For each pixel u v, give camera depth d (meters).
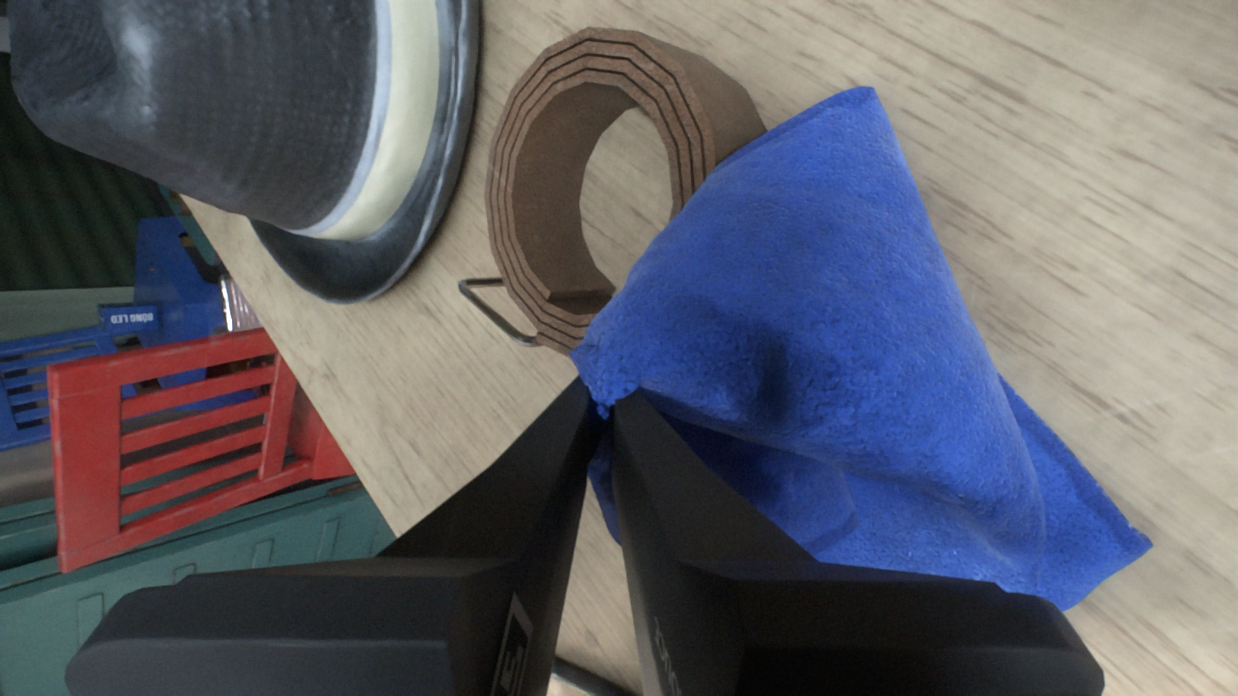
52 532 1.117
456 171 0.268
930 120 0.158
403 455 0.346
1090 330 0.143
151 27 0.209
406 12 0.253
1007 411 0.133
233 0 0.220
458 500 0.082
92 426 0.800
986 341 0.156
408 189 0.292
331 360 0.386
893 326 0.127
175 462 0.936
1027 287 0.149
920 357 0.126
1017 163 0.147
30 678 1.127
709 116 0.163
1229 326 0.128
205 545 1.197
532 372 0.268
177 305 1.565
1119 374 0.140
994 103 0.149
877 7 0.162
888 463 0.127
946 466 0.125
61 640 1.123
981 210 0.153
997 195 0.151
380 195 0.287
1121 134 0.135
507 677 0.069
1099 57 0.135
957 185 0.156
